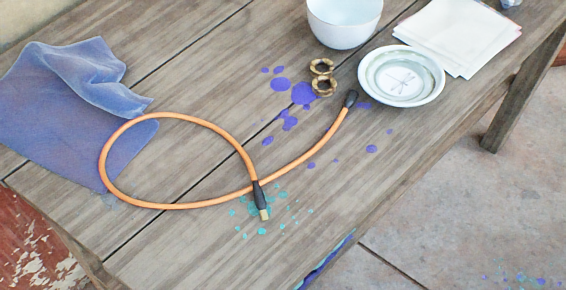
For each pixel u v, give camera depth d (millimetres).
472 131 1703
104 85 751
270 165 744
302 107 788
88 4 875
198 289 664
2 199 1051
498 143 1623
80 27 853
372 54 805
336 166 744
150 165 743
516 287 1476
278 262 681
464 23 853
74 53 826
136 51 832
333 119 779
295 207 715
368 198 722
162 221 704
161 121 775
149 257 682
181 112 783
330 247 696
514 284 1480
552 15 874
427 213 1574
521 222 1564
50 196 720
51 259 1283
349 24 847
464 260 1510
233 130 770
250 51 835
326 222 706
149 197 721
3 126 767
